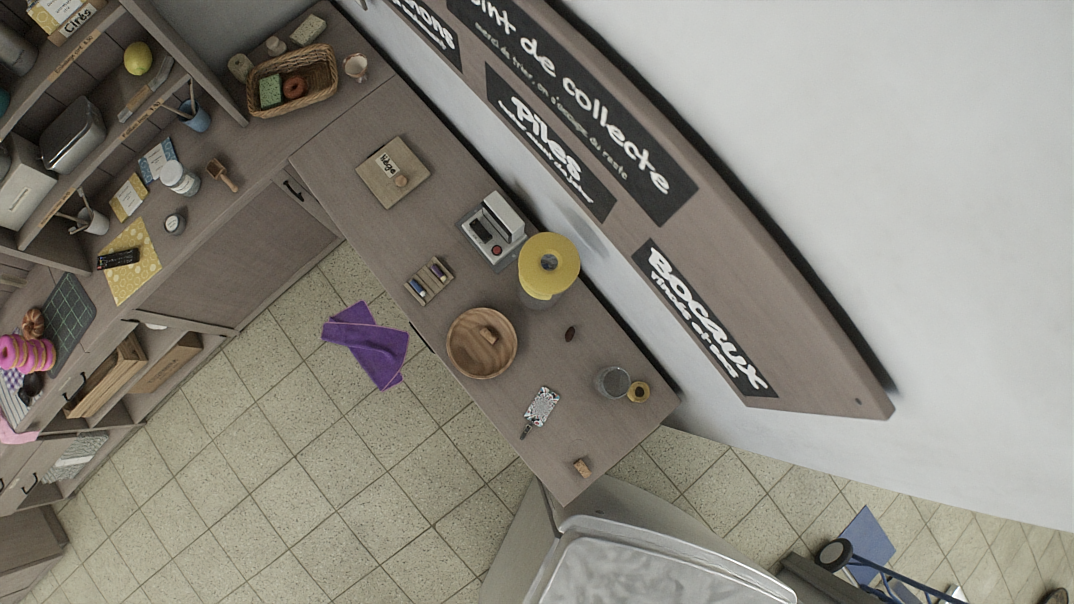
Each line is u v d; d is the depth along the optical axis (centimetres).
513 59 65.3
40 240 109.0
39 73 73.7
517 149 105.3
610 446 120.0
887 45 25.2
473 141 130.1
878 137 30.8
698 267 62.7
